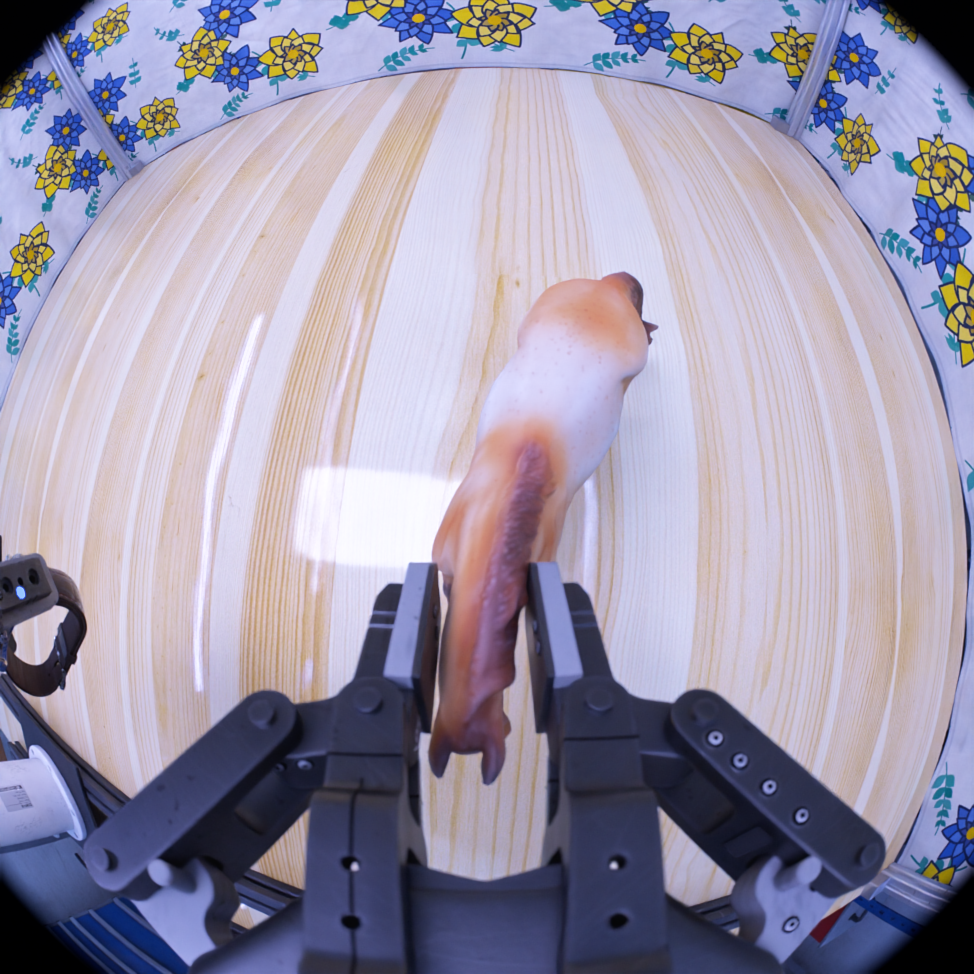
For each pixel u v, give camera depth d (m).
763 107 0.382
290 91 0.451
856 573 0.220
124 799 0.181
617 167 0.334
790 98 0.324
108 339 0.321
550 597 0.087
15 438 0.308
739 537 0.236
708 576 0.231
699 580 0.231
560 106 0.381
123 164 0.435
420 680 0.069
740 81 0.348
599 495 0.248
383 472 0.258
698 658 0.218
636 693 0.216
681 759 0.054
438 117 0.379
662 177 0.330
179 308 0.316
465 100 0.394
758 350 0.270
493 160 0.341
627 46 0.352
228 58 0.313
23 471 0.289
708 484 0.246
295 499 0.257
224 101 0.424
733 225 0.309
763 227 0.310
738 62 0.304
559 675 0.068
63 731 0.203
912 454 0.239
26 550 0.260
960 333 0.203
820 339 0.272
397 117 0.387
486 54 0.414
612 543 0.240
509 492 0.113
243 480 0.262
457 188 0.328
